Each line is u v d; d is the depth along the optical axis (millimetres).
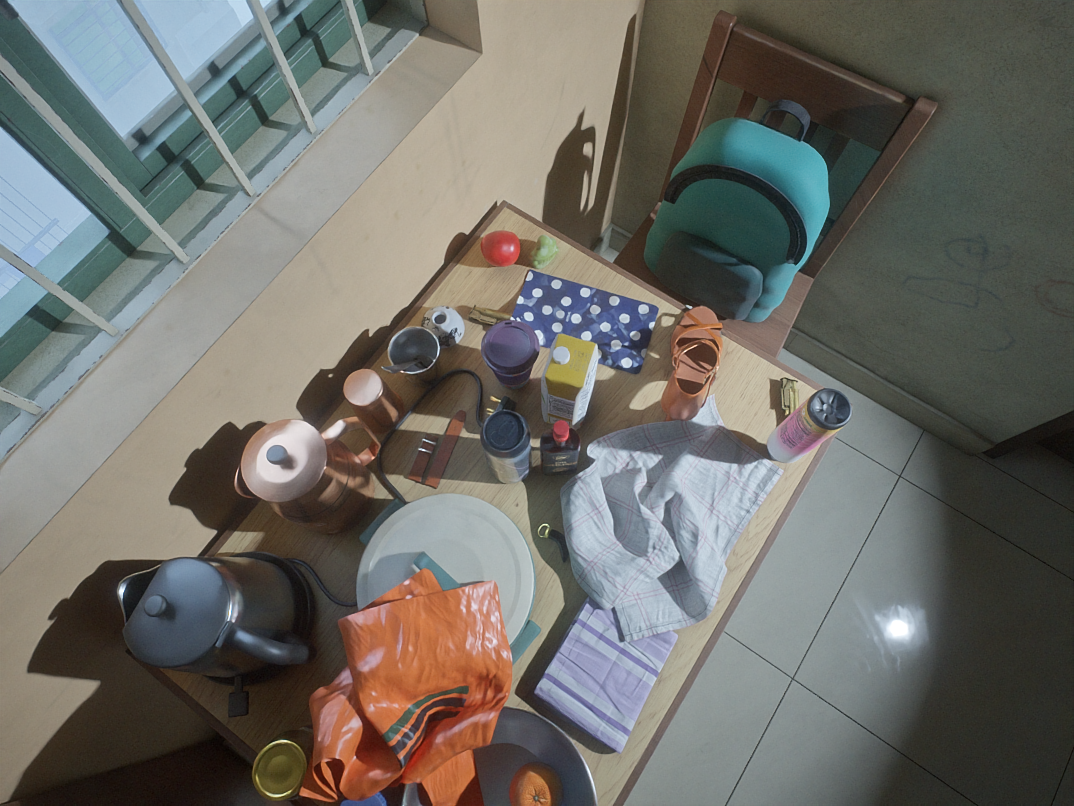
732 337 1079
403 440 1027
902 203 1275
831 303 1629
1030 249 1193
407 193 921
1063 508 1732
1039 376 1422
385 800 801
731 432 1015
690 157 1144
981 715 1574
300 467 801
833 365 1811
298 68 851
